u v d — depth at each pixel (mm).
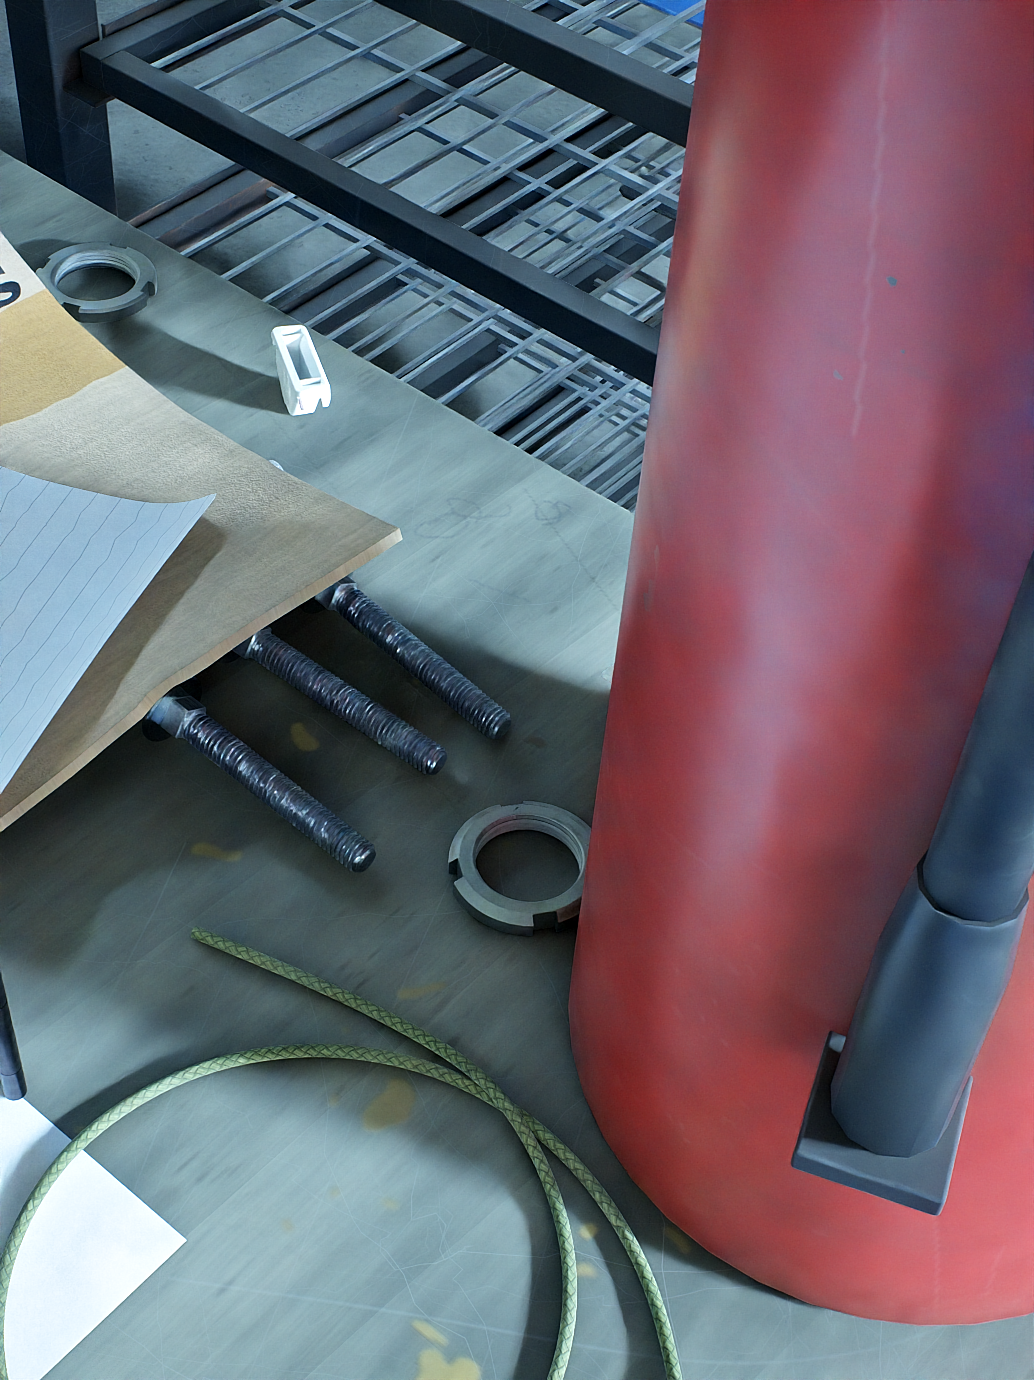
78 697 542
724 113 290
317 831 523
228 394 662
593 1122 476
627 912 413
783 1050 385
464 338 1105
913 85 247
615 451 1608
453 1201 460
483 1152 469
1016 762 275
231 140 847
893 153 255
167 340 680
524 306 783
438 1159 467
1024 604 255
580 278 1327
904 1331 444
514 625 593
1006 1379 437
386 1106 476
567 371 918
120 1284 440
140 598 571
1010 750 274
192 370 669
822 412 288
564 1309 439
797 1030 378
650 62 2349
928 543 287
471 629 591
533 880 526
